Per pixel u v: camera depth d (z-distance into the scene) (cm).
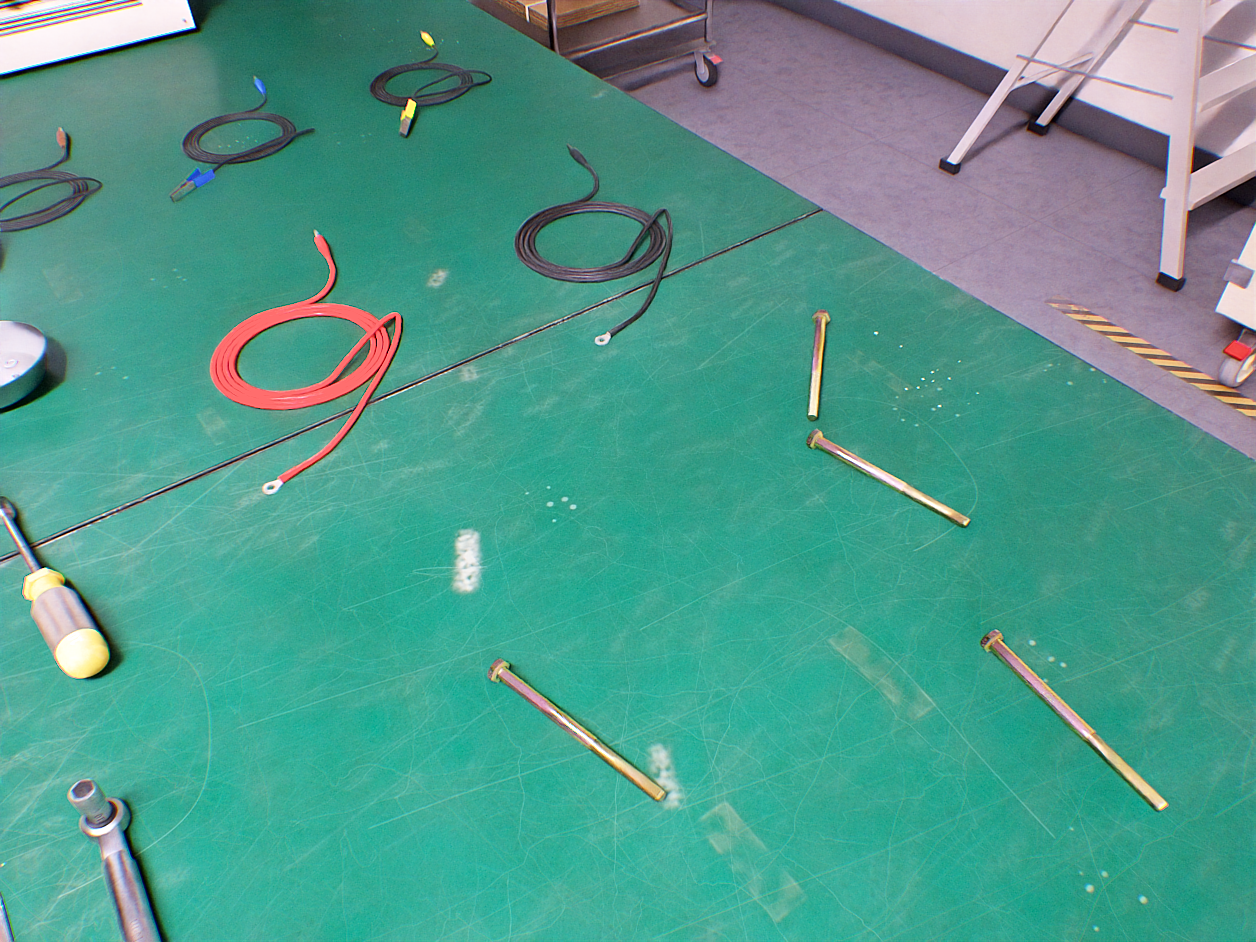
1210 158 265.8
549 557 75.2
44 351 88.6
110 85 136.6
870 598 71.9
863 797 61.1
